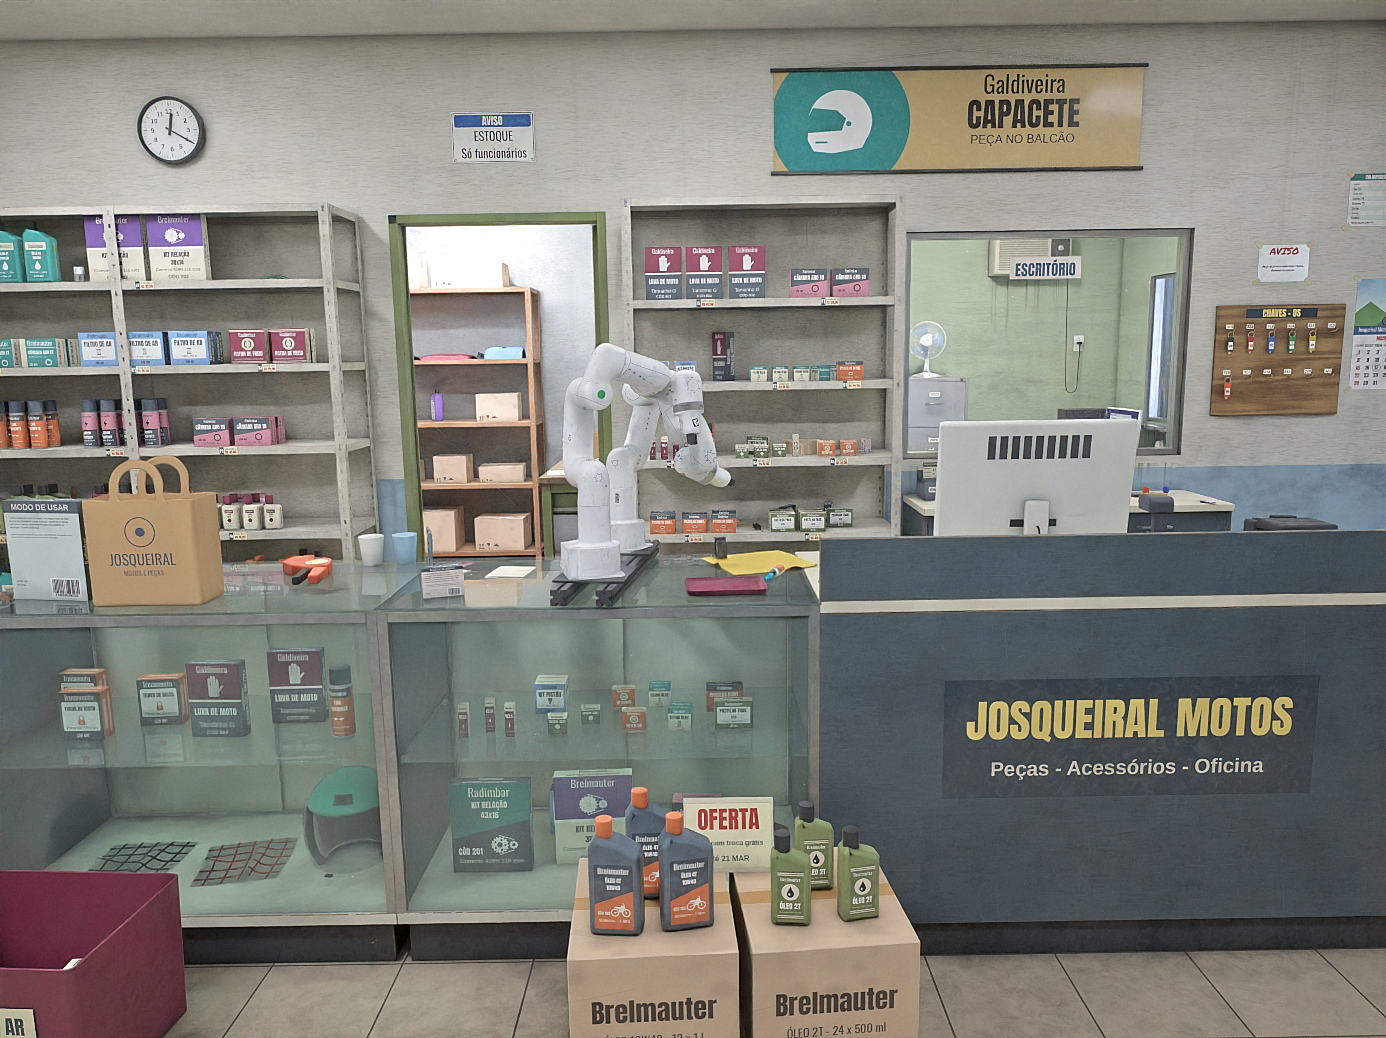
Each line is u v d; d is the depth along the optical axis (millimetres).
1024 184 4192
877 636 2414
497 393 7444
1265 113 4151
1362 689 2440
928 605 2403
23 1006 2006
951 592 2398
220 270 4223
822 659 2423
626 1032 1971
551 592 2385
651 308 4253
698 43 4099
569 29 4057
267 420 4007
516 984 2477
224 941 2568
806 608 2403
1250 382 4311
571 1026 1962
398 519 4409
